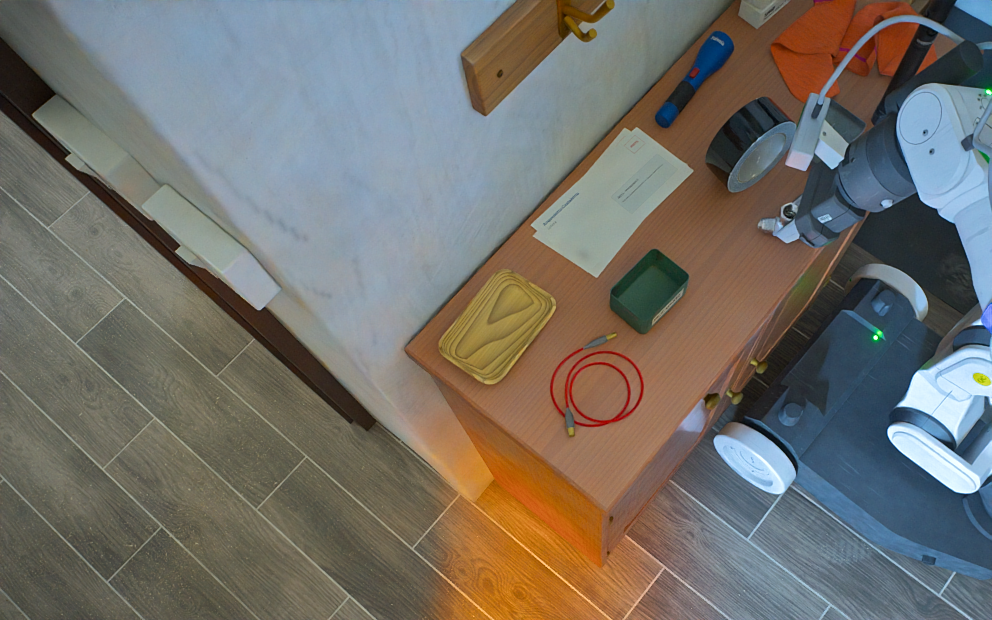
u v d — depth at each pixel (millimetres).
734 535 1731
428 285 930
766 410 1602
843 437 1620
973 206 716
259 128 565
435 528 1750
